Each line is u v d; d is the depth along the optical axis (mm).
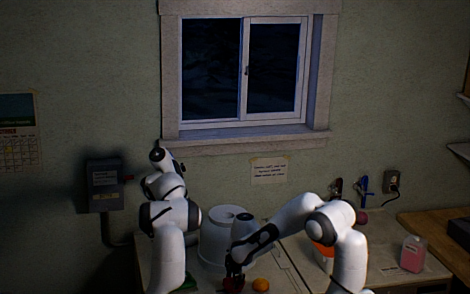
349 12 2750
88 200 2658
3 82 2459
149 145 2733
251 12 2608
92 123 2623
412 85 2987
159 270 1823
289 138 2856
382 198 3201
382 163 3116
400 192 3218
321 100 2866
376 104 2972
